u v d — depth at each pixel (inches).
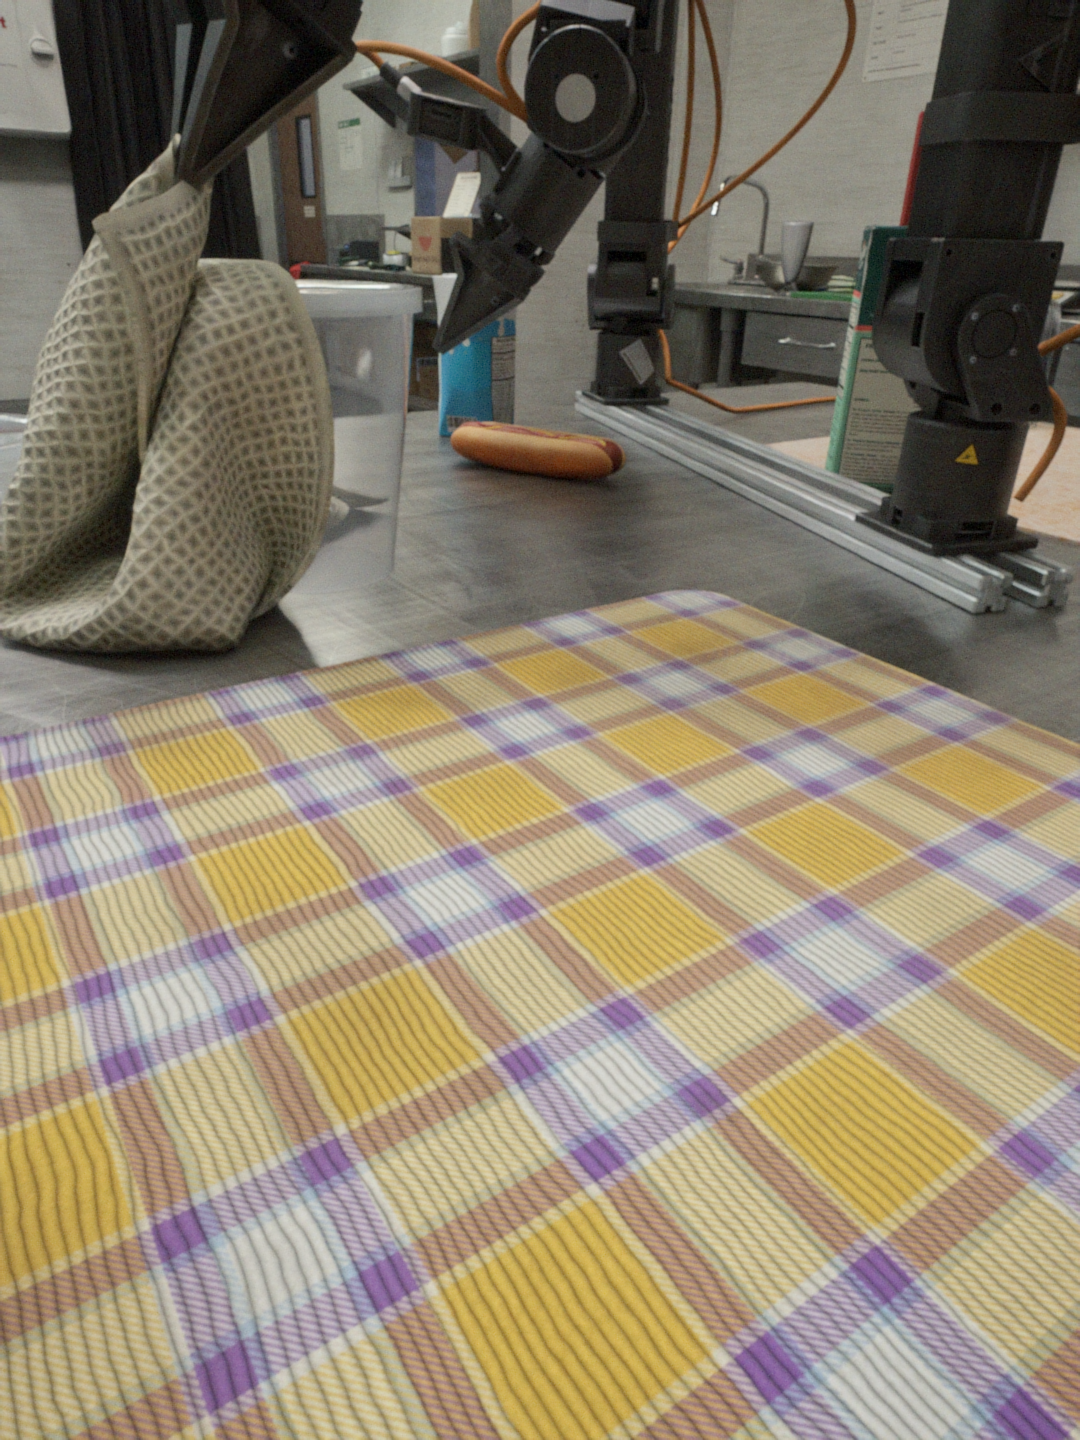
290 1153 7.28
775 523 24.51
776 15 128.74
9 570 16.12
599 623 17.54
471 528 23.40
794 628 17.56
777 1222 6.86
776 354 104.95
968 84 16.45
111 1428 5.58
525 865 10.70
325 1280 6.40
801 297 101.17
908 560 20.56
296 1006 8.66
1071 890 10.53
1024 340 17.56
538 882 10.42
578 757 12.97
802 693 15.01
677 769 12.74
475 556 21.34
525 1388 5.83
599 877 10.53
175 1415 5.65
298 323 15.56
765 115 133.93
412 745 13.16
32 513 15.87
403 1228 6.75
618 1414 5.71
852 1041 8.44
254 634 16.88
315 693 14.58
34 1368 5.86
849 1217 6.91
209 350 15.20
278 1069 8.00
